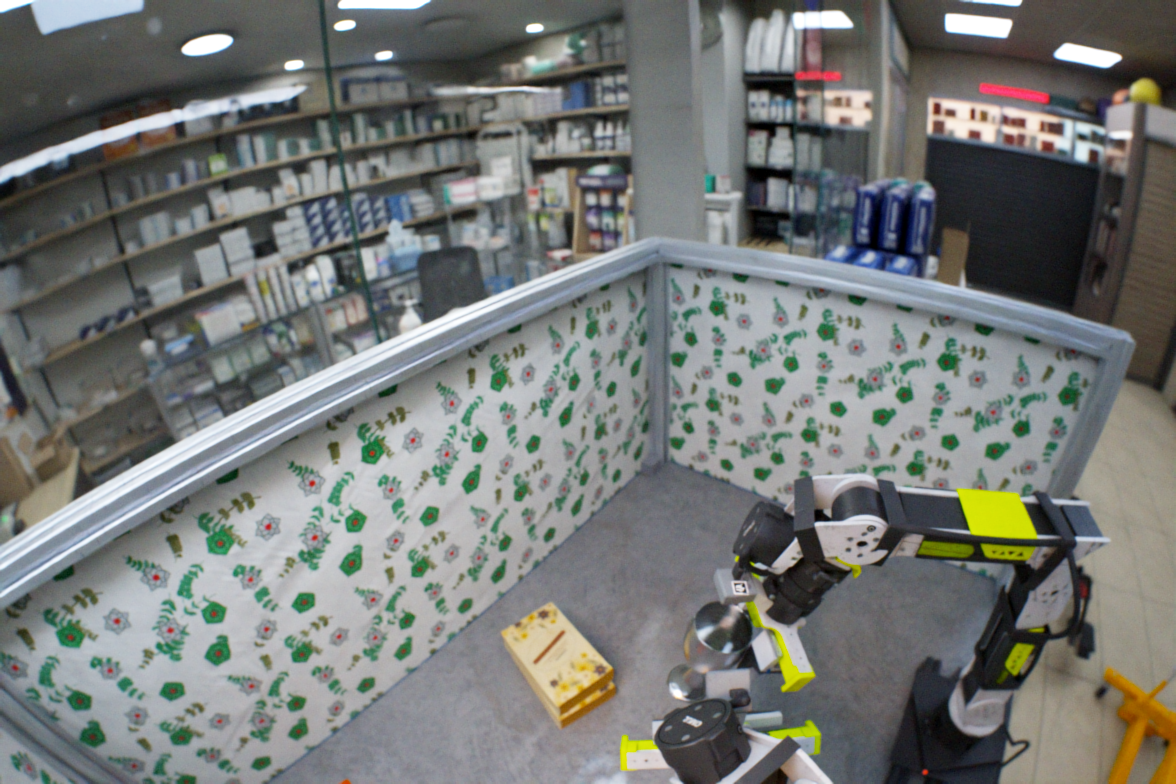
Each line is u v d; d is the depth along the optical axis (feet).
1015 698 3.734
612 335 3.257
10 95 3.214
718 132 9.829
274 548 1.684
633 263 3.059
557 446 3.078
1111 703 3.083
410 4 6.900
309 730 1.915
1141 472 6.232
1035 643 1.155
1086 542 0.977
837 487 1.425
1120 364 1.590
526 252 11.851
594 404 3.290
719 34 8.625
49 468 3.873
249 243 10.371
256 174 9.977
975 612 2.383
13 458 3.362
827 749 1.885
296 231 10.488
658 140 3.426
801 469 3.336
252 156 8.974
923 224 6.234
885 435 2.807
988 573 2.578
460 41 10.958
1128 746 2.199
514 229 12.176
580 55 10.775
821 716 2.058
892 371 2.628
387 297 10.994
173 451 1.274
